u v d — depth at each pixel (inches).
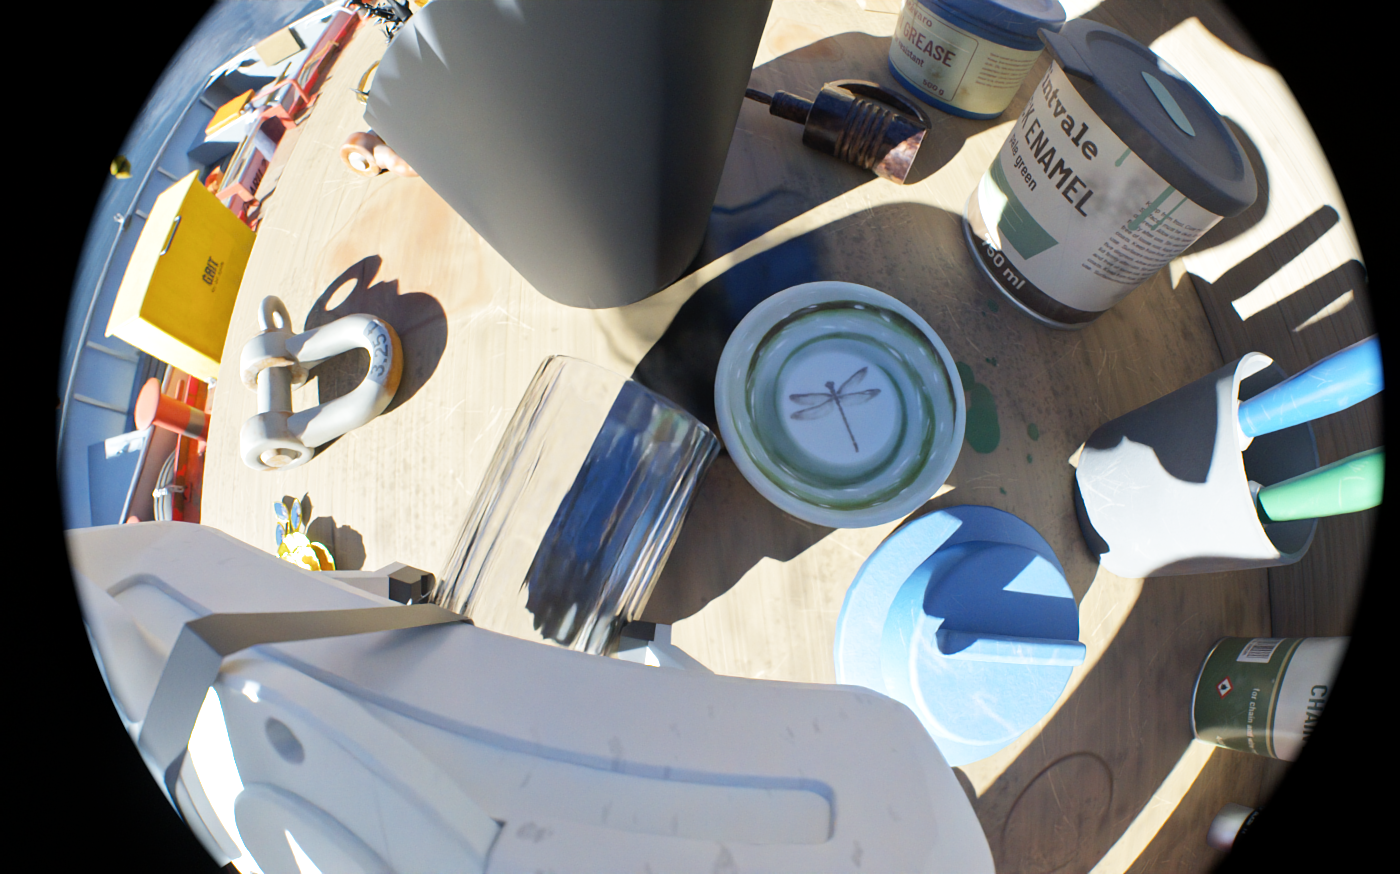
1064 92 5.10
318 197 9.33
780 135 9.65
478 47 2.58
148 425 30.22
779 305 7.50
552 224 5.36
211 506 7.19
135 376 66.09
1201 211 4.51
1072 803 6.10
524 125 3.57
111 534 2.10
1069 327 8.43
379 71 2.60
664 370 8.11
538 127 3.64
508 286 8.53
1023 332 8.52
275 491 7.37
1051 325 8.48
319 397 7.90
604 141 4.13
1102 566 7.34
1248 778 5.69
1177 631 6.94
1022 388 8.21
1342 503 2.86
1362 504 2.54
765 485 6.72
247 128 52.35
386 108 3.12
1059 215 6.37
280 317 7.71
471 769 2.18
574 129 3.81
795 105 8.76
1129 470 6.21
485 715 2.63
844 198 9.20
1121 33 4.96
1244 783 5.66
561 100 3.40
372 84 2.76
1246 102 5.55
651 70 3.46
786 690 3.81
